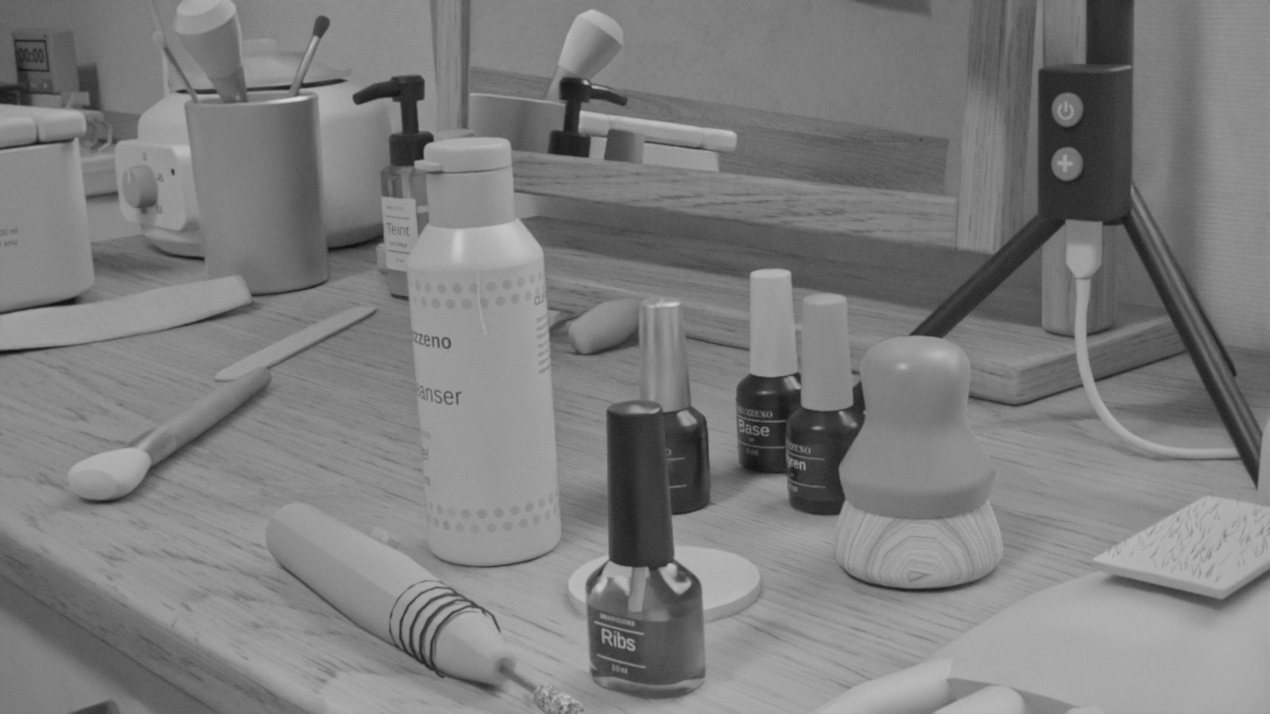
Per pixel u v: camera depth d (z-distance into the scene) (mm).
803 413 583
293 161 982
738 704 447
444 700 458
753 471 634
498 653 457
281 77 1197
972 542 513
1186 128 779
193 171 994
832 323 574
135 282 1051
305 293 993
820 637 486
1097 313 728
